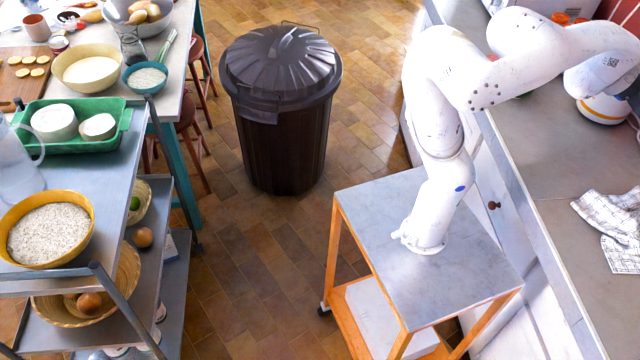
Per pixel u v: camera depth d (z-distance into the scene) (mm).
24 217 1059
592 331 939
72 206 1086
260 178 2224
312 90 1791
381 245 1169
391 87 2885
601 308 972
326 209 2265
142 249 1484
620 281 1014
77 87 1489
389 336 1545
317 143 2094
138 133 1323
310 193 2324
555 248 1062
